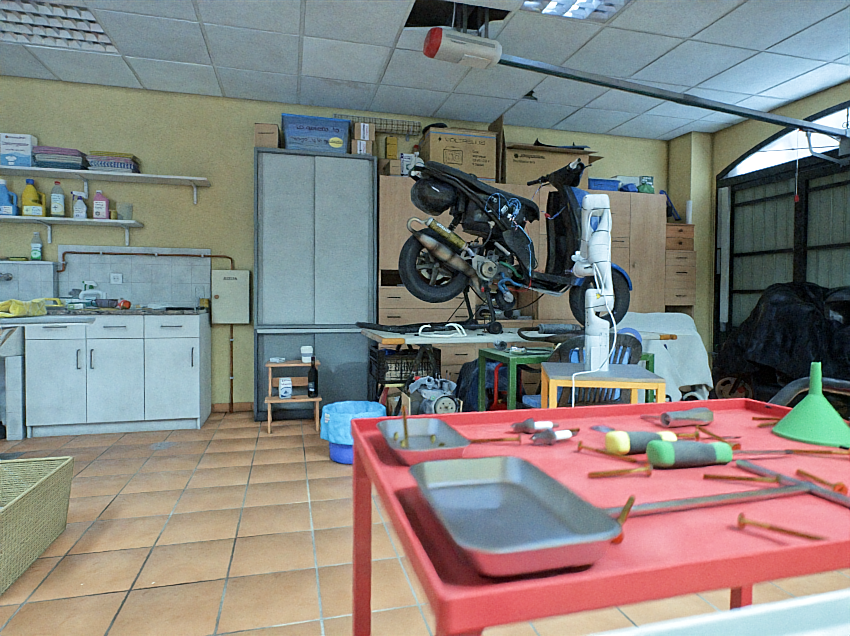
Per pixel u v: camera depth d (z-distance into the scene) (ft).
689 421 2.465
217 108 13.895
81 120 13.093
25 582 5.655
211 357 14.001
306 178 13.289
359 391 13.699
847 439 2.269
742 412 2.947
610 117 15.260
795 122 12.127
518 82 12.835
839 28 10.193
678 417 2.536
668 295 16.015
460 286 10.511
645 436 2.130
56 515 6.613
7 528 5.399
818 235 13.536
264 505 7.801
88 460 9.872
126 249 13.390
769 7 9.478
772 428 2.503
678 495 1.690
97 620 5.002
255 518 7.330
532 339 9.135
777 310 11.911
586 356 6.773
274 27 10.295
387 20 10.008
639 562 1.257
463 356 14.364
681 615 5.141
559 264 11.850
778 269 14.653
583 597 1.062
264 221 13.054
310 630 4.872
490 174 14.514
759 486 1.776
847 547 1.242
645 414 2.842
